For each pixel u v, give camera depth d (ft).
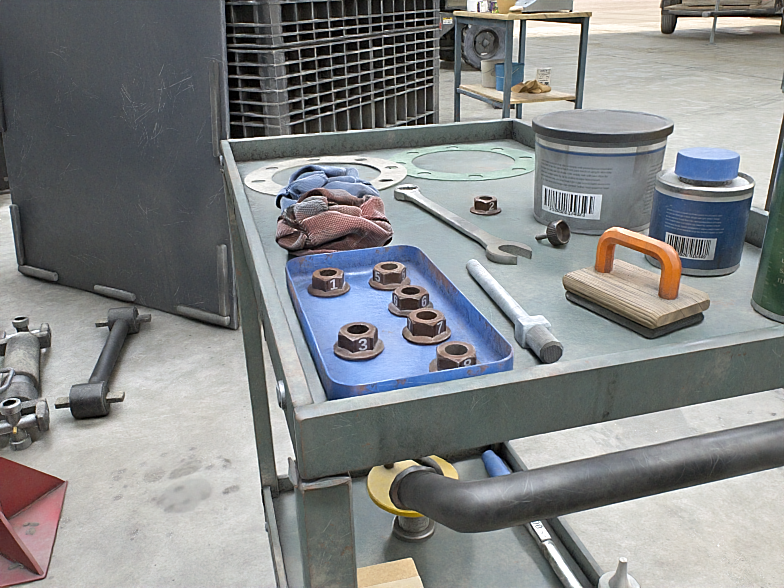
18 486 4.909
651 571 4.354
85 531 4.801
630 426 5.768
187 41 6.861
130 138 7.592
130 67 7.323
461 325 1.635
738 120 17.921
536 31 52.469
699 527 4.692
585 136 2.097
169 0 6.840
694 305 1.597
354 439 1.201
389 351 1.534
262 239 2.275
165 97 7.191
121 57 7.349
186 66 6.949
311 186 2.283
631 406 1.346
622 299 1.614
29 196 8.721
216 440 5.729
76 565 4.519
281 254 2.142
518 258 2.062
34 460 5.548
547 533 3.636
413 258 1.963
